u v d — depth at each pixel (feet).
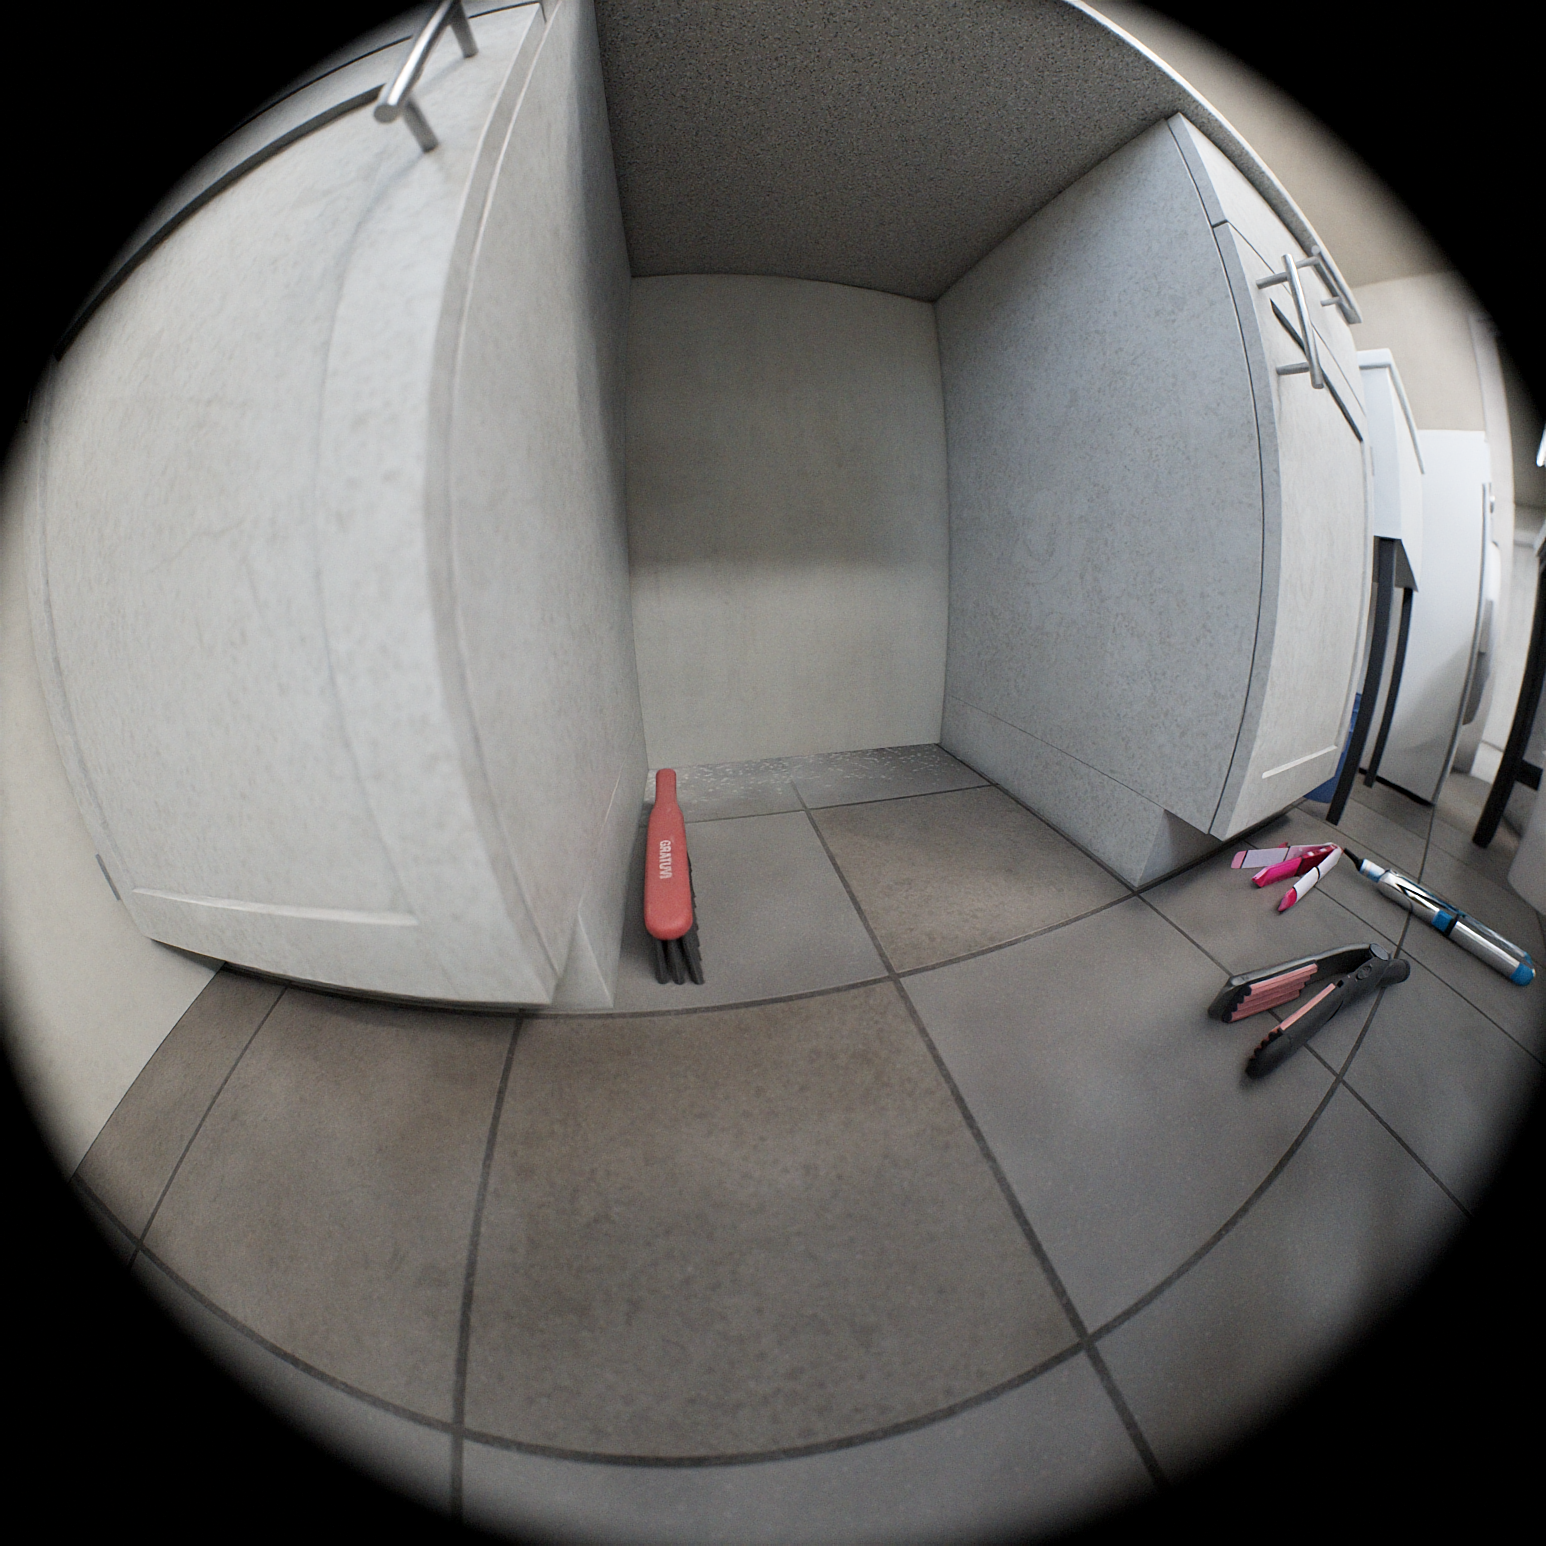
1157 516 1.003
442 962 0.577
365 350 0.248
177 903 0.394
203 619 0.304
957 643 2.431
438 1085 0.684
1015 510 1.714
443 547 0.423
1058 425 1.289
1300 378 0.442
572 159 0.356
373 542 0.358
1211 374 0.588
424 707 0.446
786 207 0.996
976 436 1.823
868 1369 0.242
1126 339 0.802
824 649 2.441
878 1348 0.276
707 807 2.060
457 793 0.492
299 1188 0.285
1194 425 0.732
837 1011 1.006
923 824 1.850
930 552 2.339
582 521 1.118
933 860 1.600
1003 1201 0.496
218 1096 0.329
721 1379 0.231
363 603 0.380
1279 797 0.990
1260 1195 0.258
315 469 0.307
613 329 1.238
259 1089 0.430
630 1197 0.548
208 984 0.604
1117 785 1.393
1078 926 1.175
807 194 0.907
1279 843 1.318
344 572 0.358
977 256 1.192
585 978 0.956
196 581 0.276
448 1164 0.511
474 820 0.510
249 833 0.441
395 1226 0.333
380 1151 0.470
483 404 0.438
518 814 0.648
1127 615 1.244
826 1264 0.437
